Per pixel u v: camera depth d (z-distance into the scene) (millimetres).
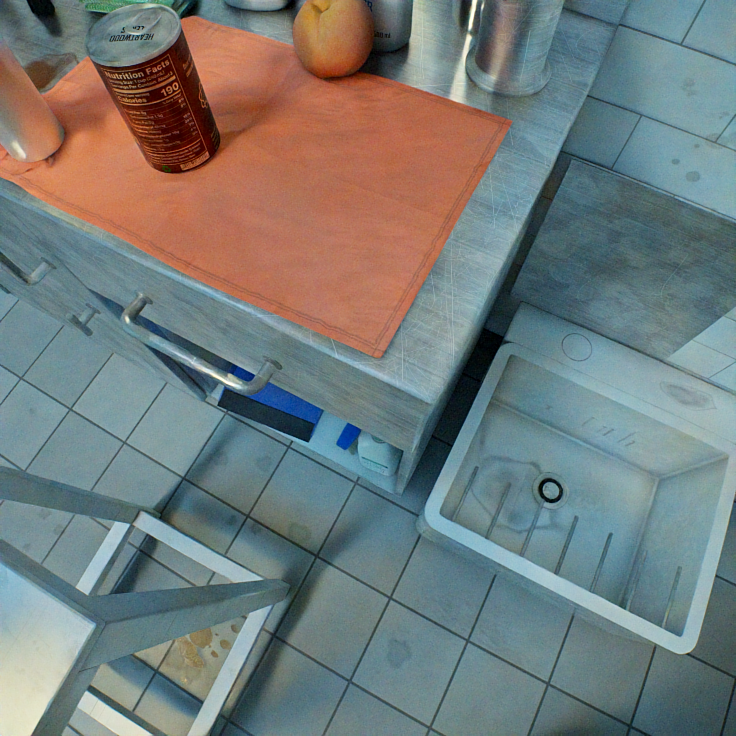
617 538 1137
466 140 455
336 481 1233
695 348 945
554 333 1051
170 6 523
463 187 433
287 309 387
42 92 499
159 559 1166
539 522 1156
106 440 1284
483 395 999
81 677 345
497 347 1246
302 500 1216
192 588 596
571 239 860
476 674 1060
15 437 1290
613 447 1169
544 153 449
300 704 1043
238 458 1260
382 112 471
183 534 1058
